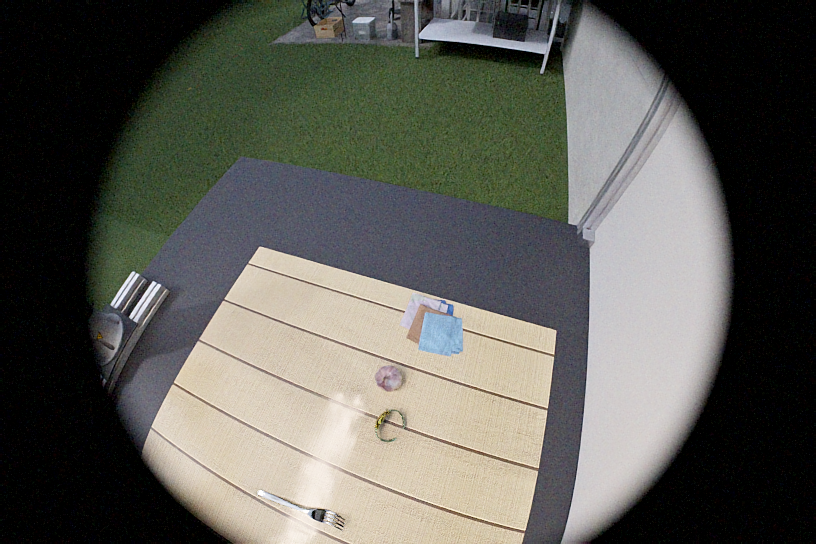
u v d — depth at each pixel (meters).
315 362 0.653
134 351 0.672
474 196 1.919
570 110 2.323
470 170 2.073
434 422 0.579
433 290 0.739
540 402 0.589
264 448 0.558
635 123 1.078
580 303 0.704
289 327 0.699
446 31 3.050
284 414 0.594
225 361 0.657
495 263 0.775
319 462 0.545
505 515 0.483
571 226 0.832
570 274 0.748
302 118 2.546
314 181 0.973
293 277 0.774
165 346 0.679
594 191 1.434
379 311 0.713
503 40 2.882
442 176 2.049
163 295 0.746
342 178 0.974
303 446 0.561
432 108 2.534
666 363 0.372
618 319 0.546
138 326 0.689
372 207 0.898
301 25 4.165
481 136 2.287
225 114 2.692
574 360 0.631
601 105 1.540
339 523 0.486
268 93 2.877
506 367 0.631
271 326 0.702
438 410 0.591
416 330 0.673
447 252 0.799
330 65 3.157
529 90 2.694
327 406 0.602
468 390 0.610
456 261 0.783
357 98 2.687
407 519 0.489
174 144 2.502
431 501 0.504
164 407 0.598
